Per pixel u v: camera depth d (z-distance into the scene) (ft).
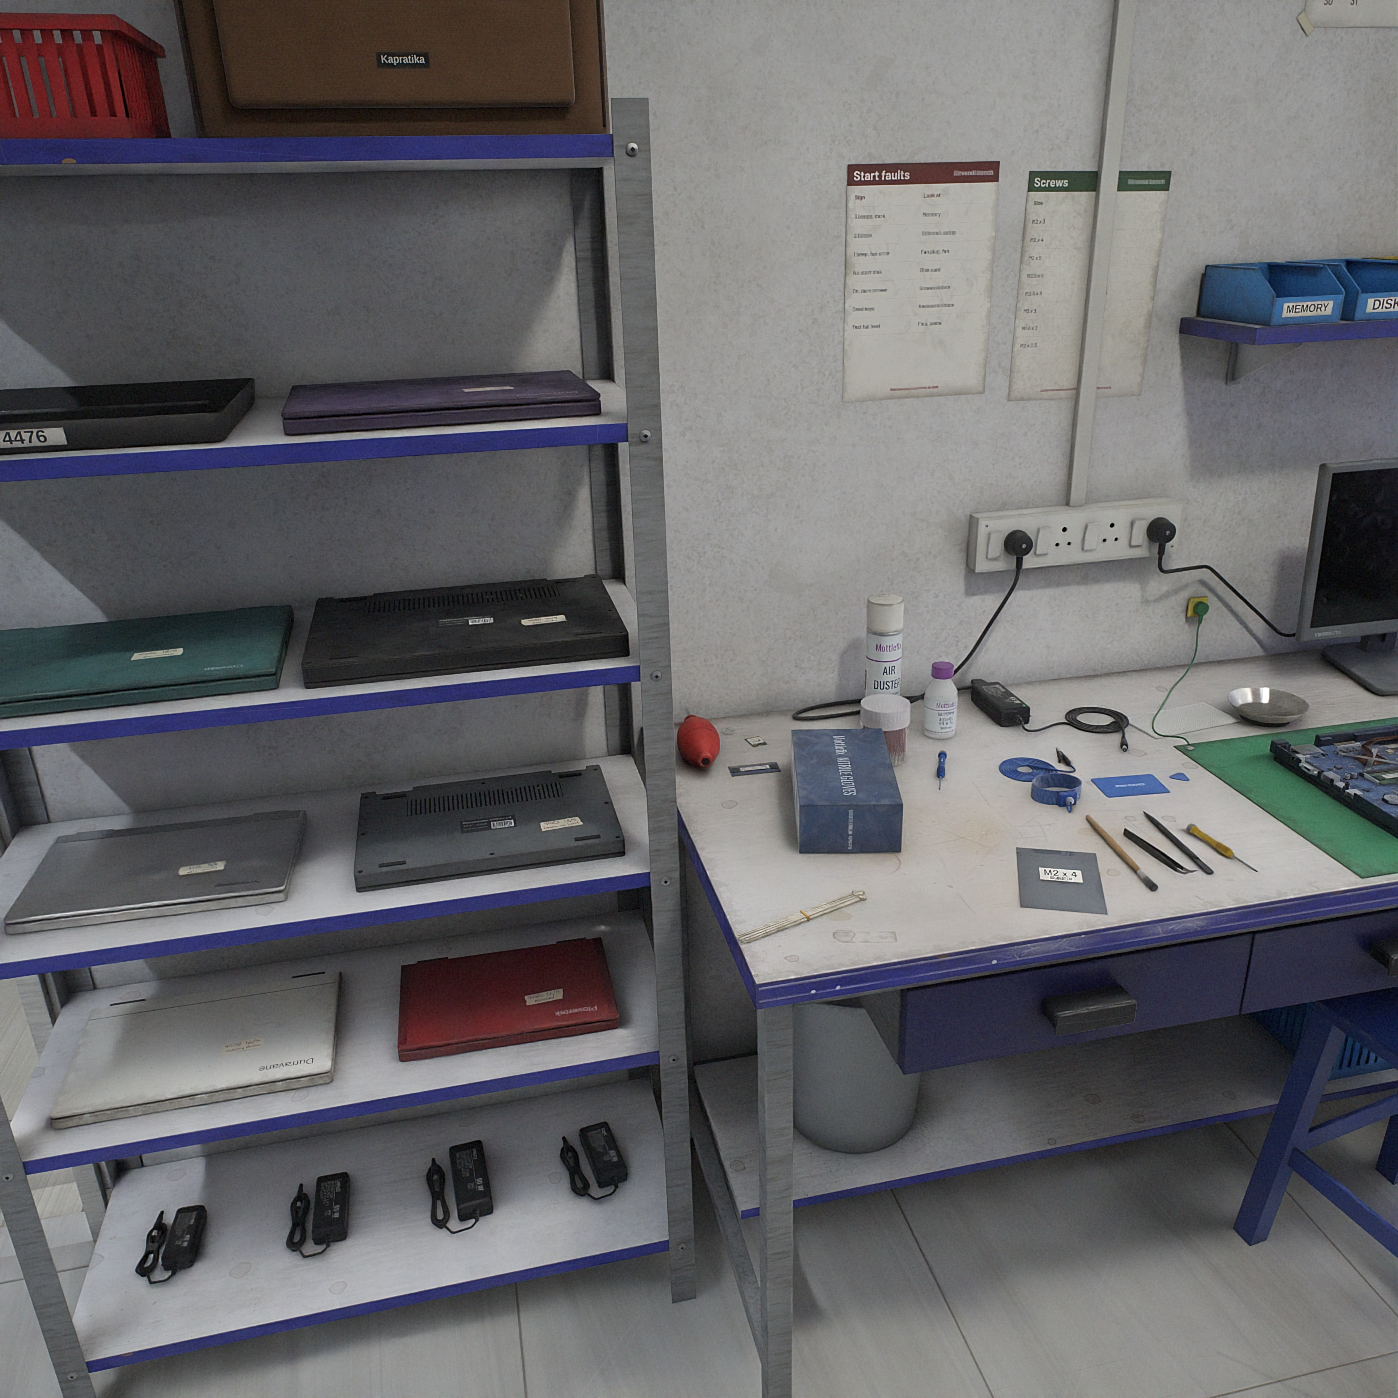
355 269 4.702
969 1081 6.244
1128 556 5.868
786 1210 4.402
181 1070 4.924
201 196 4.491
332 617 4.700
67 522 4.811
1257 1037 6.519
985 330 5.379
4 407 4.439
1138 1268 5.773
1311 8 5.173
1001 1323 5.508
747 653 5.717
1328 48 5.260
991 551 5.667
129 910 4.483
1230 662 6.325
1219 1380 5.228
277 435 3.965
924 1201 6.181
